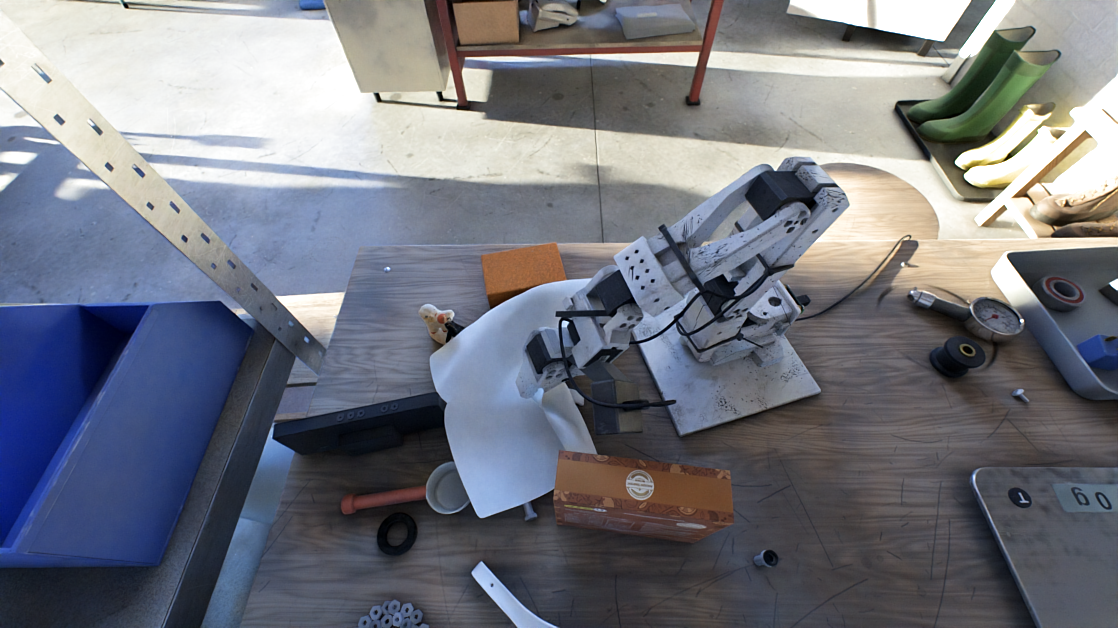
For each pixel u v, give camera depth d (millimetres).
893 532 430
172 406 407
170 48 2674
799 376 509
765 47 2500
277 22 2812
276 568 428
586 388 518
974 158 1871
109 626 369
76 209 1947
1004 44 1806
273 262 1754
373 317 579
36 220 1917
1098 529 407
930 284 583
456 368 490
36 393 429
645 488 336
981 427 482
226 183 2011
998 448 469
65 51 2689
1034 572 391
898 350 533
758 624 394
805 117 2153
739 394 500
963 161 1889
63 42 2749
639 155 2037
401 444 482
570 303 389
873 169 1048
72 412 460
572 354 397
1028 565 394
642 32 2011
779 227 311
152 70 2546
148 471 382
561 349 384
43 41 2763
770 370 514
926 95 2221
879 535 429
